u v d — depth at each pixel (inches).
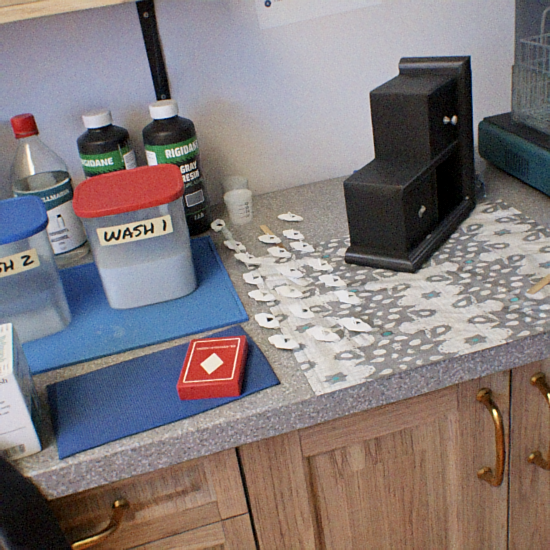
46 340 36.66
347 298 36.27
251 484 33.27
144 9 44.51
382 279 37.89
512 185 46.75
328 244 42.42
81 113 46.26
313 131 50.97
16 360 28.65
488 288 35.71
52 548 28.96
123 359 34.38
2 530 27.24
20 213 36.59
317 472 34.45
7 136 45.65
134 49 45.49
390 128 39.82
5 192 47.07
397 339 32.80
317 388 30.36
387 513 36.55
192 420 29.63
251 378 31.51
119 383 32.54
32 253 34.91
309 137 51.07
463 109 41.13
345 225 44.61
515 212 42.99
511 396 35.39
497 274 36.81
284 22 47.23
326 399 30.33
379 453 34.82
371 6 48.34
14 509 27.58
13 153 46.18
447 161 43.08
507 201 44.66
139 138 47.92
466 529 38.62
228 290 38.87
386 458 34.98
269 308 36.85
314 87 49.64
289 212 46.30
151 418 29.91
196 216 45.54
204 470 32.38
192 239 45.21
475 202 44.05
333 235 43.55
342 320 34.50
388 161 40.33
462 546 39.12
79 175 47.89
